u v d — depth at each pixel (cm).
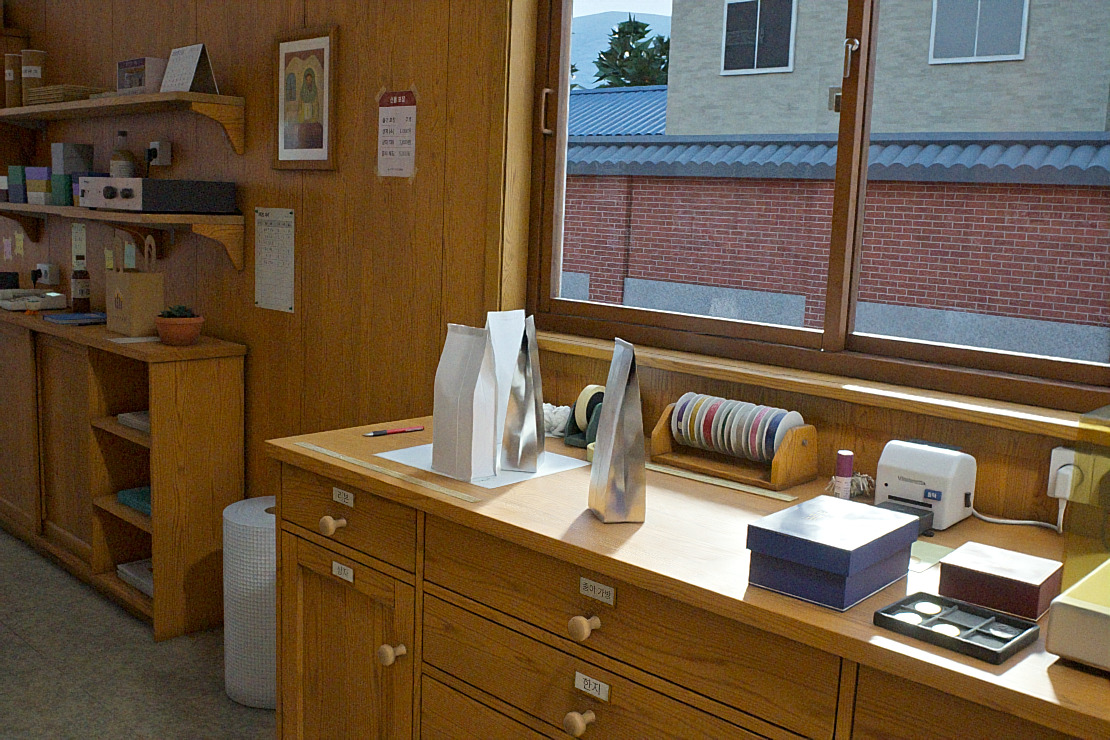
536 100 243.8
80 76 392.6
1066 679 108.3
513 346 206.1
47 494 376.0
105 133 381.3
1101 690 105.9
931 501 159.2
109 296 339.8
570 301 242.7
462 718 168.5
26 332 368.7
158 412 305.7
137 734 261.0
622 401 154.9
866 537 128.1
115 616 332.9
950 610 123.8
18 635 314.8
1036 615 123.4
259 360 320.4
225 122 311.2
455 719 169.8
